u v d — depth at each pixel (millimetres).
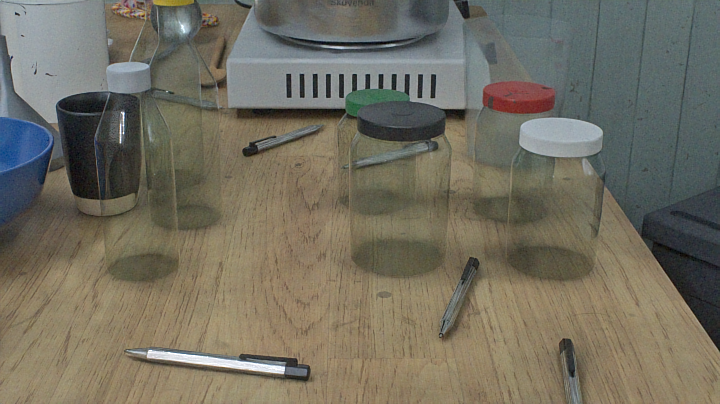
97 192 925
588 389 669
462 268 843
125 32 1705
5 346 715
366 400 654
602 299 792
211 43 1632
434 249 879
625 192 2140
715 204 1697
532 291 804
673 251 1652
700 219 1643
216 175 1050
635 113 2073
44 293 793
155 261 851
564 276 830
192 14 1641
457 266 847
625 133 2087
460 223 934
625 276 831
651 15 1998
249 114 1259
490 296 795
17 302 779
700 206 1688
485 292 802
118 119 904
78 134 902
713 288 1601
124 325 746
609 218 949
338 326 747
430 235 908
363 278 824
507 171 1069
